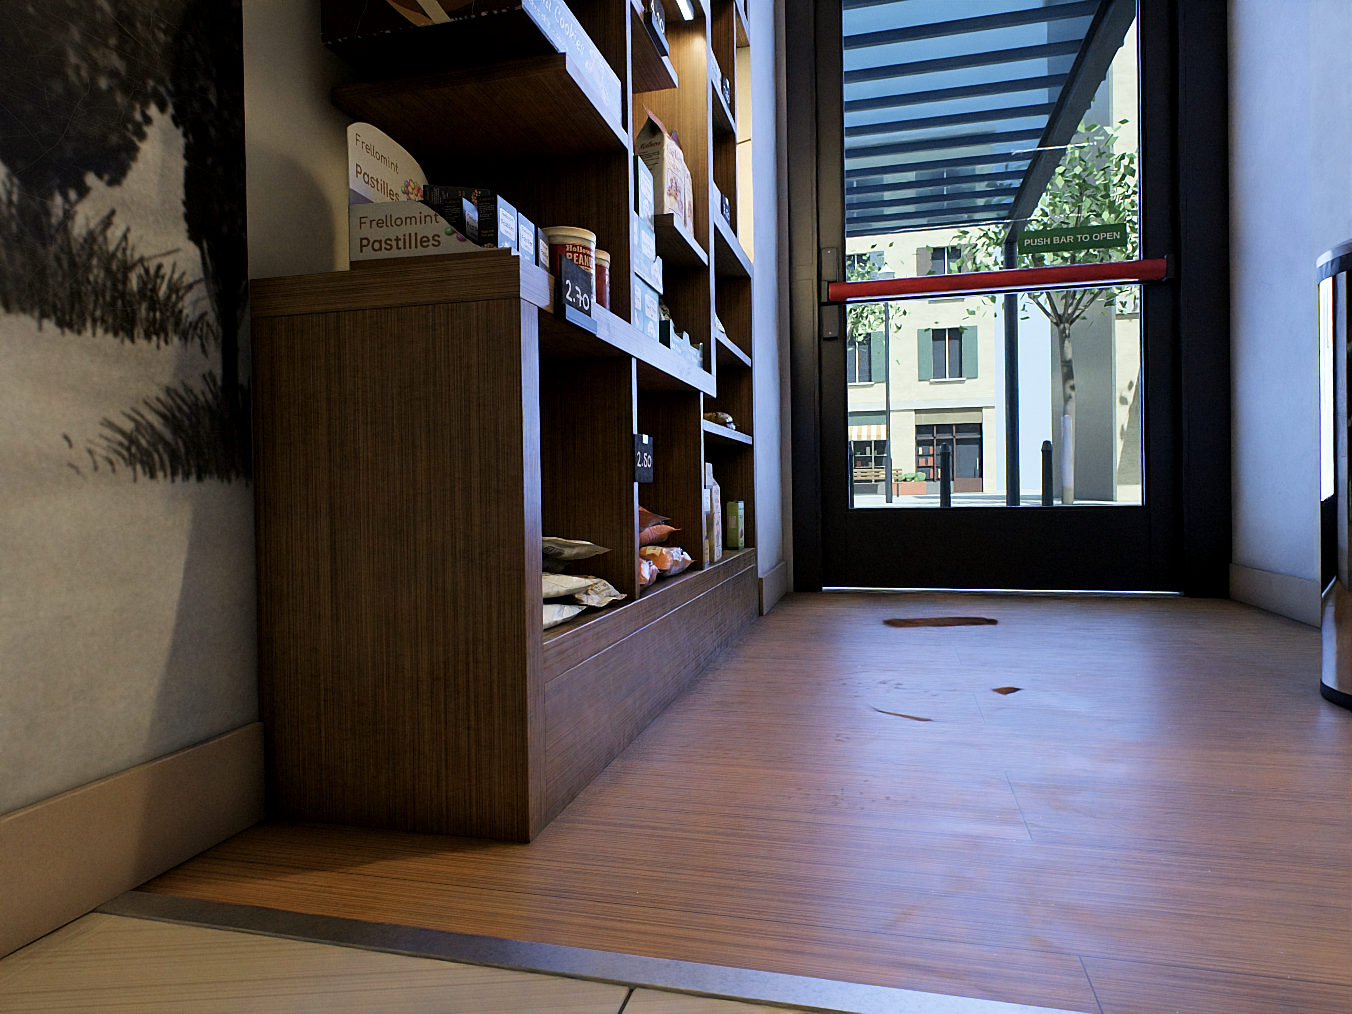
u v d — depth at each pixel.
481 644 0.781
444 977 0.561
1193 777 0.918
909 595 2.486
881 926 0.617
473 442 0.780
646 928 0.619
